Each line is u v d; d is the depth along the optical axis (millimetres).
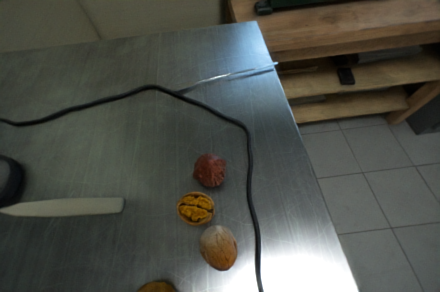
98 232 217
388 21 651
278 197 224
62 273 200
